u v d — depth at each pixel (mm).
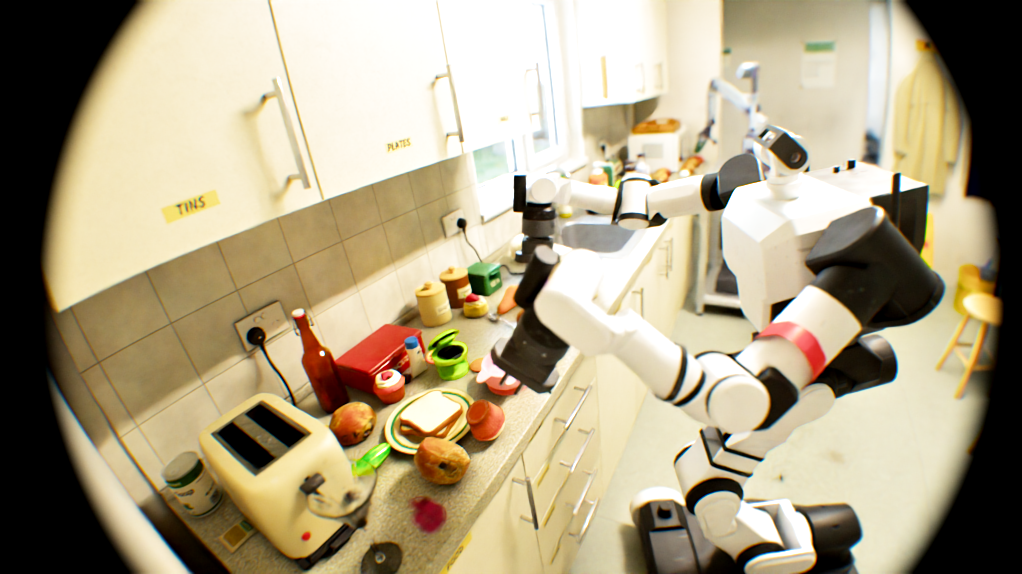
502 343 699
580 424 1210
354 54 725
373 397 1016
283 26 602
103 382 655
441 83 933
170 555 467
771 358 531
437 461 708
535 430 890
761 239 665
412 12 828
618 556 1442
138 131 457
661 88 2597
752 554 1064
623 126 3081
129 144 450
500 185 1919
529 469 938
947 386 1833
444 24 915
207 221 551
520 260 1126
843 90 3531
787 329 526
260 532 690
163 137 485
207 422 837
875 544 1268
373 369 997
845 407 1878
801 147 611
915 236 625
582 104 2381
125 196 456
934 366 1983
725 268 2840
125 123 441
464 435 862
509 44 1149
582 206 1094
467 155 1525
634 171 2527
